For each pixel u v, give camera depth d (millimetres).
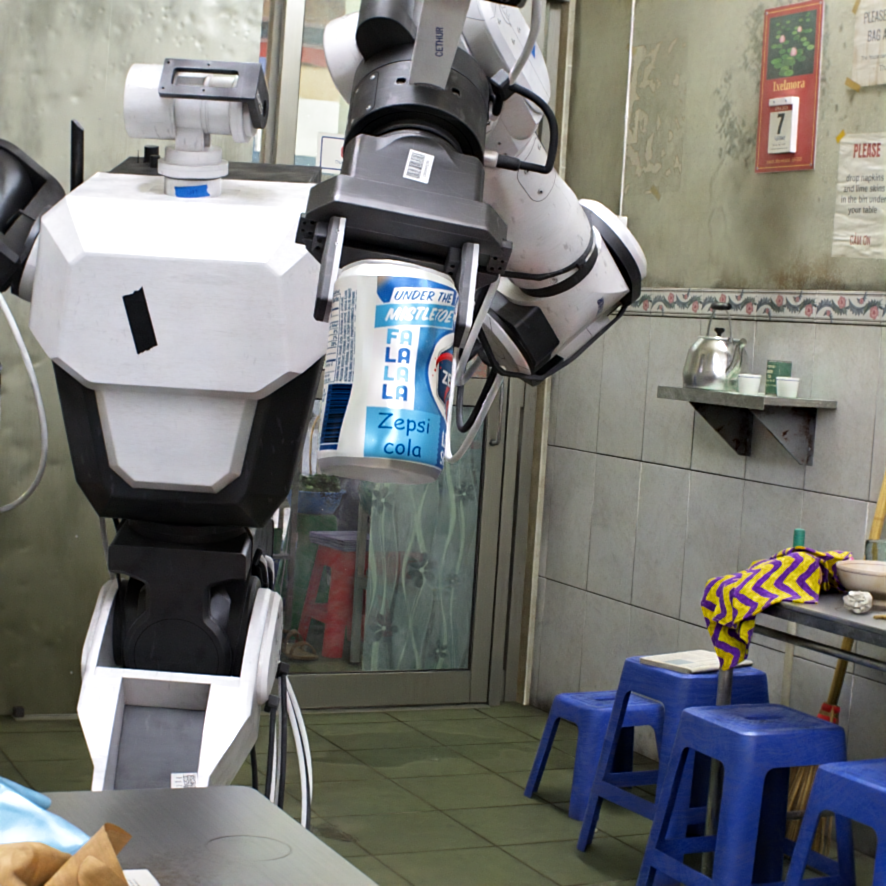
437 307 968
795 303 4282
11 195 1615
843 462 4103
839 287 4131
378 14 1080
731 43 4553
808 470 4224
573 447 5258
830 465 4147
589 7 5232
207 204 1531
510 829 4041
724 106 4579
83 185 1587
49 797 1350
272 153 4992
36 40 4663
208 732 1573
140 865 1199
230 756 1596
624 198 5028
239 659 1679
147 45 4798
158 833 1279
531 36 1073
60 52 4694
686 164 4739
